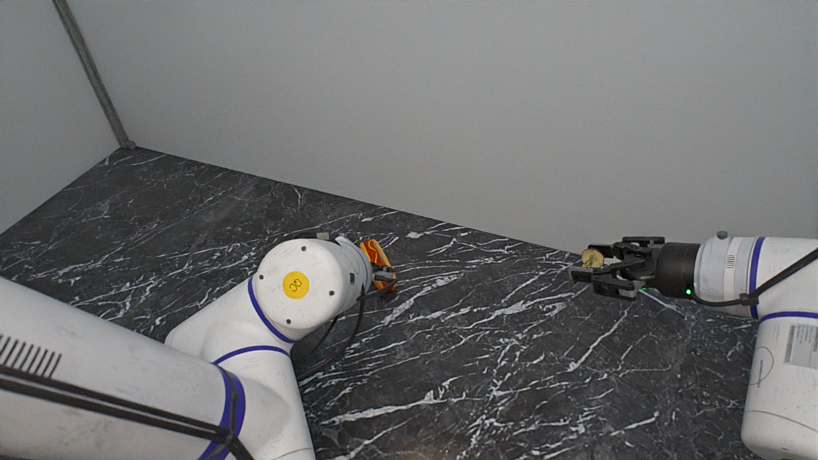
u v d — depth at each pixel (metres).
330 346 0.871
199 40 0.997
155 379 0.346
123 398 0.322
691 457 0.752
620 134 0.848
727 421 0.798
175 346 0.551
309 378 0.824
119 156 1.263
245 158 1.196
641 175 0.889
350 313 0.926
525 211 1.032
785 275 0.497
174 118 1.179
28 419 0.278
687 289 0.593
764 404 0.460
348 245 0.623
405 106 0.948
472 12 0.787
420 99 0.927
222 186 1.190
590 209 0.976
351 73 0.936
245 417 0.418
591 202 0.963
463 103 0.904
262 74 1.005
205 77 1.059
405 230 1.101
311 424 0.766
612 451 0.754
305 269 0.499
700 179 0.858
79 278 0.962
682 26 0.707
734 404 0.820
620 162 0.885
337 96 0.983
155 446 0.349
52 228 1.061
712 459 0.751
